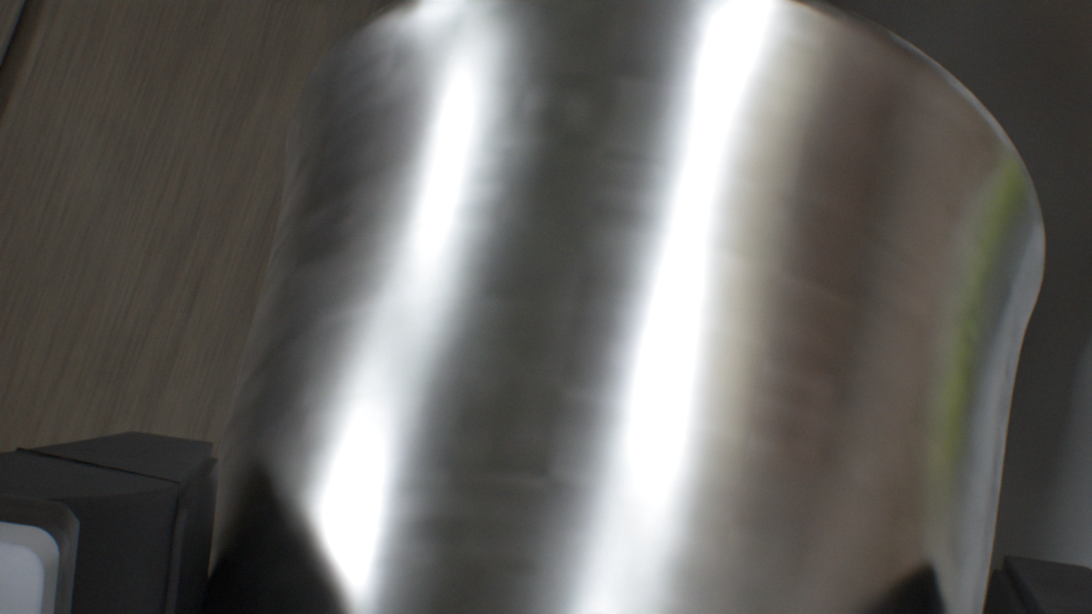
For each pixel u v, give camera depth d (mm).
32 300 662
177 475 205
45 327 665
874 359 219
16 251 658
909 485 217
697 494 204
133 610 199
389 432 210
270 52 719
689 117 224
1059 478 445
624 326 211
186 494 207
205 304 704
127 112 682
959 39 508
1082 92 478
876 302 222
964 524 225
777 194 222
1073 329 456
